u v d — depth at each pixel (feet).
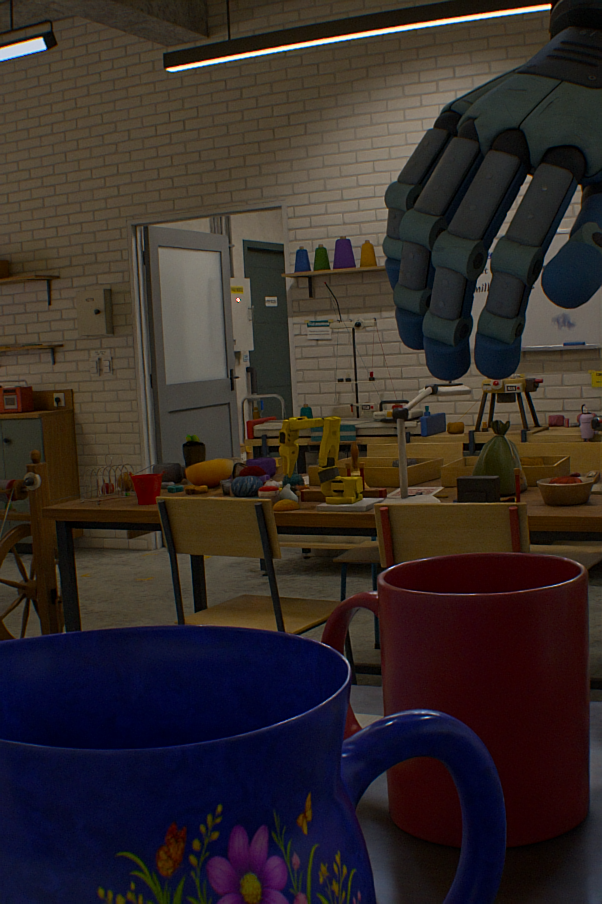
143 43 22.068
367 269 20.028
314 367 21.329
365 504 10.769
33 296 23.913
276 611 10.090
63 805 0.626
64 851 0.635
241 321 28.731
